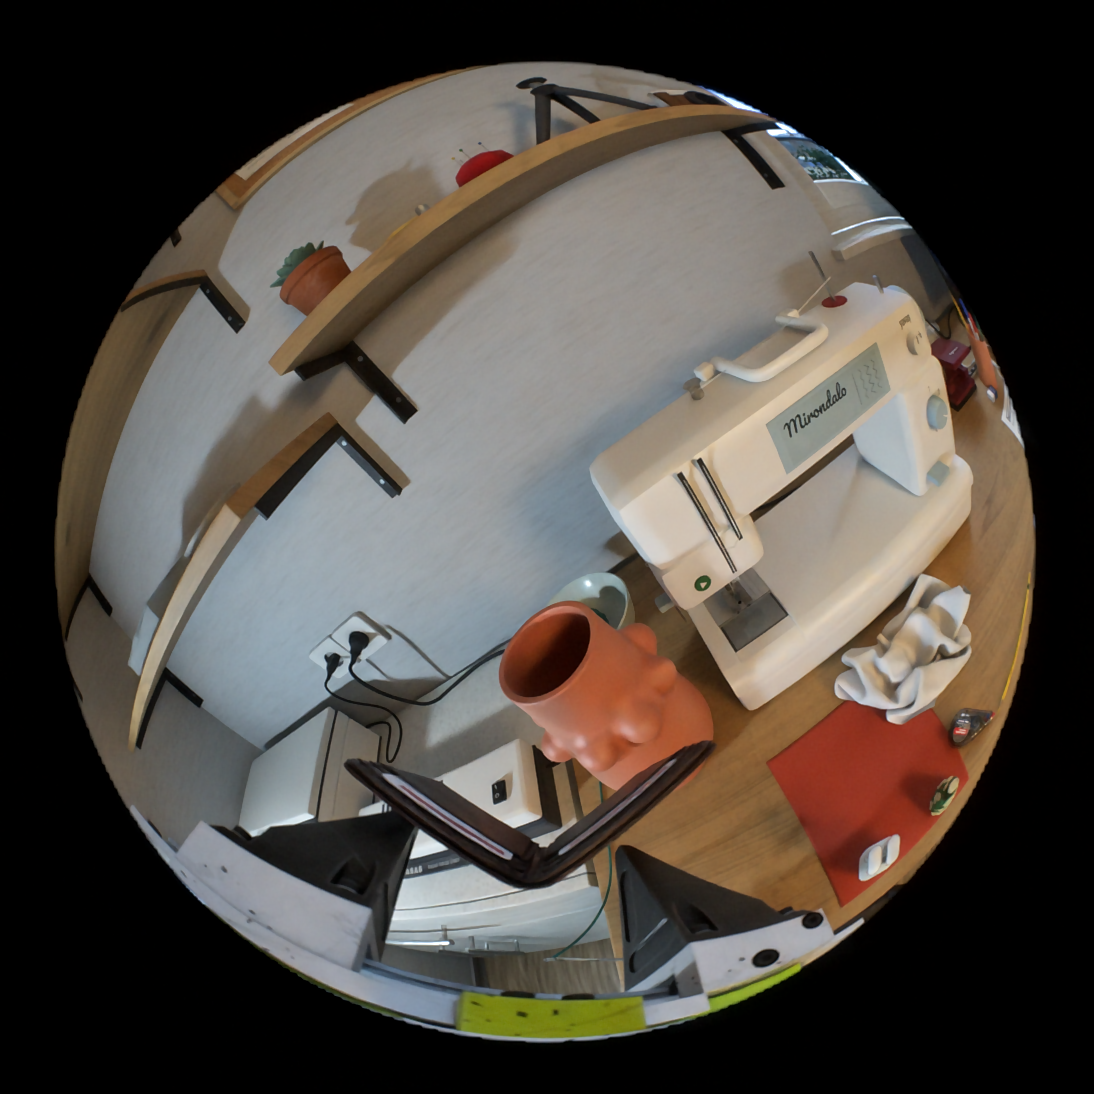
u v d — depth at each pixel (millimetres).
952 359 336
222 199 286
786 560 401
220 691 793
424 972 718
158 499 546
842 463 423
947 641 247
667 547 306
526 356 548
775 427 266
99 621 581
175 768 618
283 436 549
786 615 365
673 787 103
